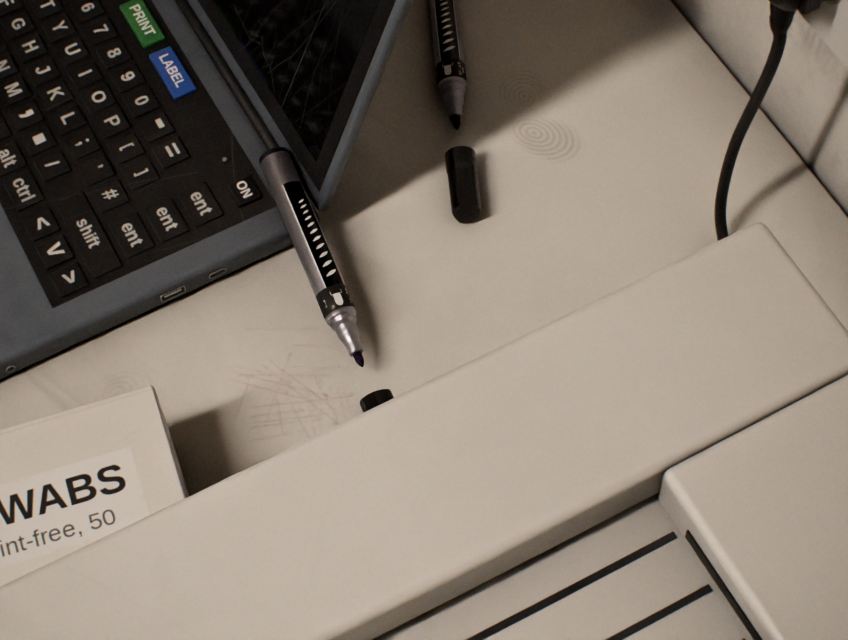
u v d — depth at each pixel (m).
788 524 0.629
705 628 0.637
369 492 0.642
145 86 0.943
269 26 0.893
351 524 0.636
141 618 0.620
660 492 0.655
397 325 0.881
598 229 0.906
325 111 0.863
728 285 0.681
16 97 0.941
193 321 0.887
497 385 0.662
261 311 0.889
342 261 0.902
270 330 0.883
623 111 0.945
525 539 0.632
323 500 0.641
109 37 0.960
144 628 0.618
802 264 0.891
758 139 0.932
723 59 0.963
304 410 0.859
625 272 0.892
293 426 0.855
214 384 0.868
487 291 0.890
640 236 0.903
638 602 0.643
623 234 0.904
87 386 0.870
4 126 0.931
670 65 0.960
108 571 0.629
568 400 0.658
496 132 0.940
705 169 0.923
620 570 0.650
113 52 0.954
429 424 0.655
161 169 0.914
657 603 0.643
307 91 0.874
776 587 0.616
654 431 0.650
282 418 0.857
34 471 0.779
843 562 0.620
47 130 0.928
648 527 0.658
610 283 0.889
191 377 0.871
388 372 0.868
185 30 0.962
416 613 0.637
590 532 0.658
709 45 0.972
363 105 0.837
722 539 0.627
